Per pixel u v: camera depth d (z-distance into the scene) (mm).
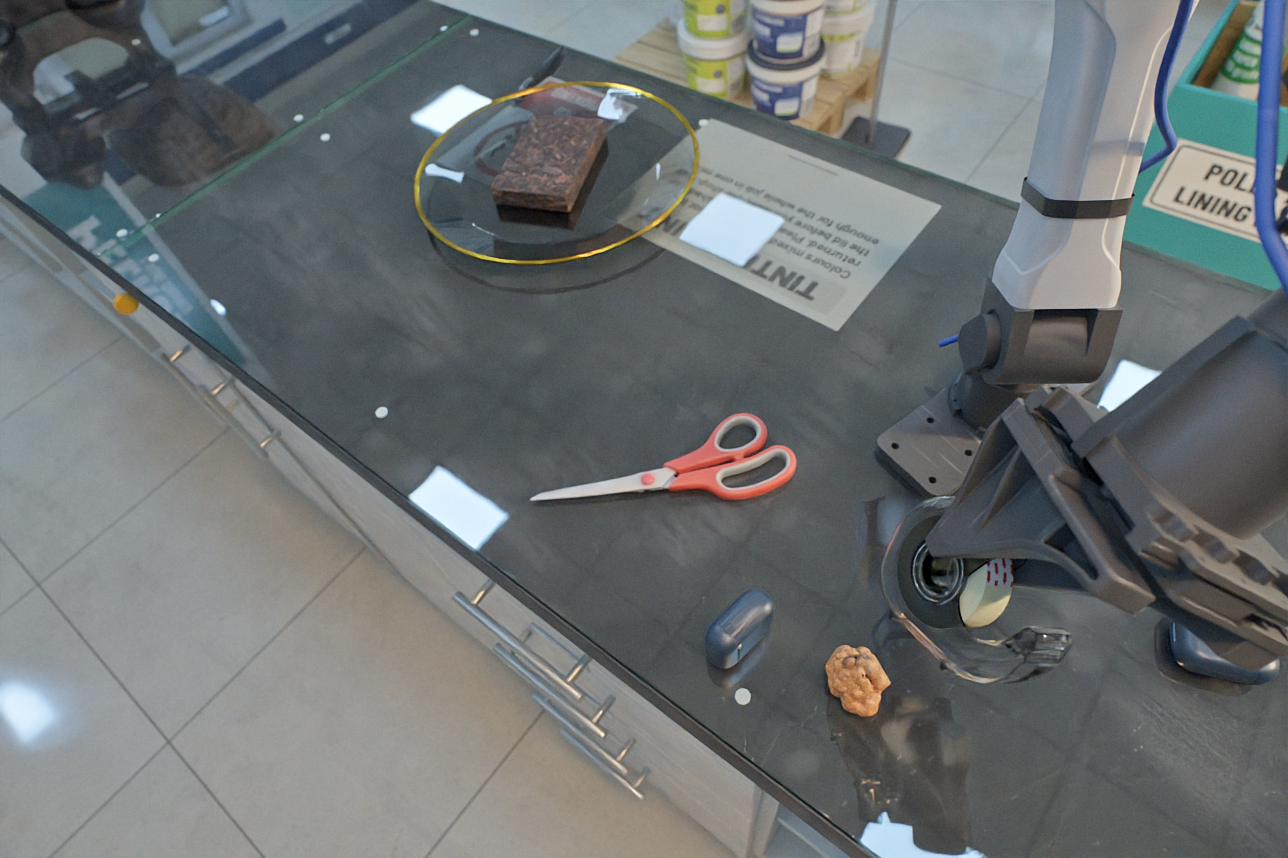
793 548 581
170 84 1072
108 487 1949
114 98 1063
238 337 766
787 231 780
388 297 779
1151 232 1851
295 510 1857
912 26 2850
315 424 692
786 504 603
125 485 1948
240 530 1838
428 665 1604
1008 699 504
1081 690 503
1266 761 471
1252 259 1751
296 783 1490
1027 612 536
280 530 1828
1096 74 404
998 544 312
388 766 1493
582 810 1418
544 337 728
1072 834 457
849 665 487
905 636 535
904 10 2920
